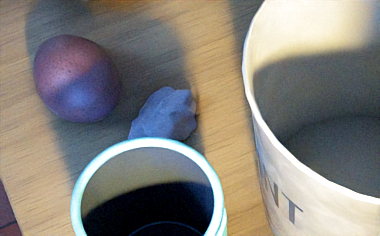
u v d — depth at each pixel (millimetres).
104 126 571
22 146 566
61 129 572
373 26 476
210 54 598
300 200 402
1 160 561
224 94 579
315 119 554
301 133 555
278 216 466
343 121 558
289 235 473
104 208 461
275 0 413
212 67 592
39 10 629
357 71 514
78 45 539
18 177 553
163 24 615
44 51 546
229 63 593
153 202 497
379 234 392
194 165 427
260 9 403
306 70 496
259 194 537
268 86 463
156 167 452
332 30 473
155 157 440
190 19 616
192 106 569
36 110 581
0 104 585
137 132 549
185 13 619
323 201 380
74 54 532
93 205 441
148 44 606
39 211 539
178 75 590
